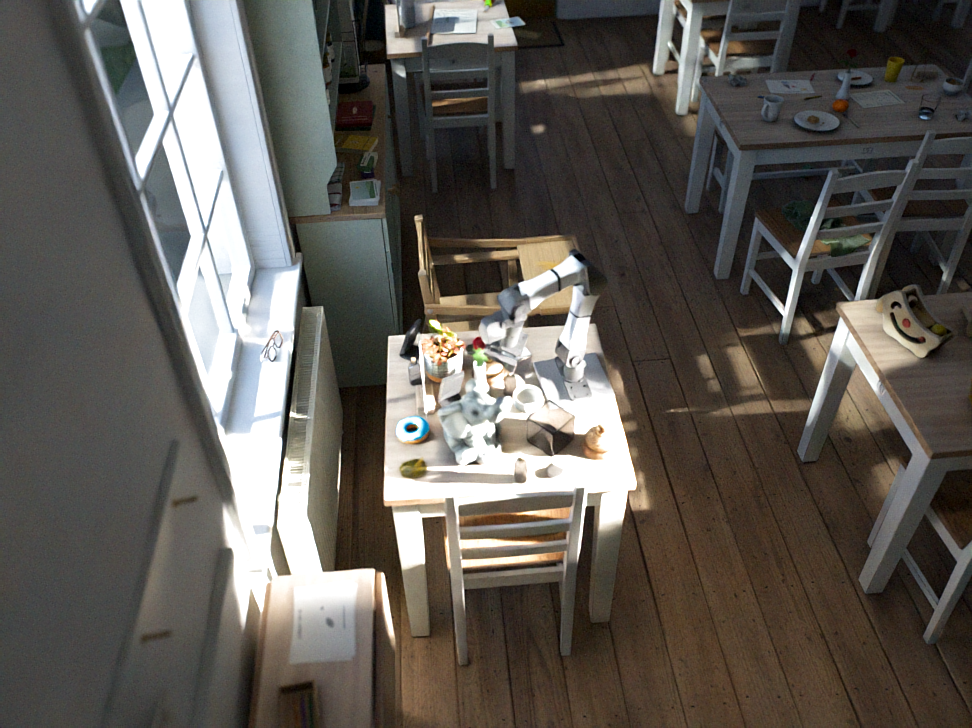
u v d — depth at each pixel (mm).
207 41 2578
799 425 3601
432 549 3186
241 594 2144
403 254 4562
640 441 3555
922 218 4328
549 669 2829
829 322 4082
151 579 1479
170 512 1603
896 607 2968
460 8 5069
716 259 4316
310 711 1959
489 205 4898
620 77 6077
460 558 2460
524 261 3192
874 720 2681
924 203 3981
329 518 2908
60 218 1265
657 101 5811
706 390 3765
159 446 1621
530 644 2896
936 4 6933
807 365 3868
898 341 2834
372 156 3437
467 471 2473
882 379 2734
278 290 3033
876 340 2848
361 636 2108
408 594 2749
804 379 3804
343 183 3399
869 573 2957
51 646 1140
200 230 2515
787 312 3857
